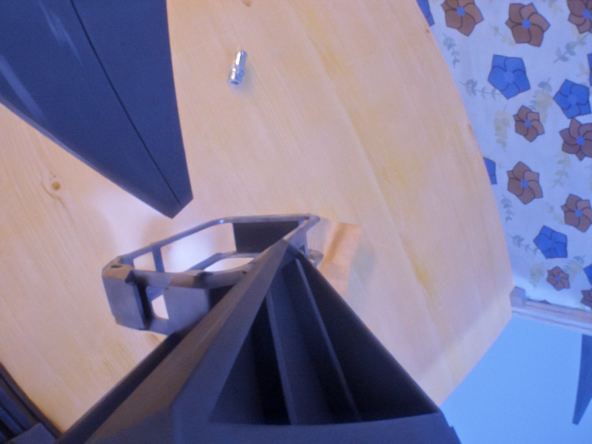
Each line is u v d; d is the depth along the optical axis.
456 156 0.624
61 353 0.324
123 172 0.075
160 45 0.062
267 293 0.071
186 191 0.100
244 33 0.424
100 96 0.058
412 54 0.569
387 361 0.072
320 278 0.101
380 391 0.069
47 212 0.320
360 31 0.514
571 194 0.512
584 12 0.323
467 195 0.643
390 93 0.543
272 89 0.446
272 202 0.451
